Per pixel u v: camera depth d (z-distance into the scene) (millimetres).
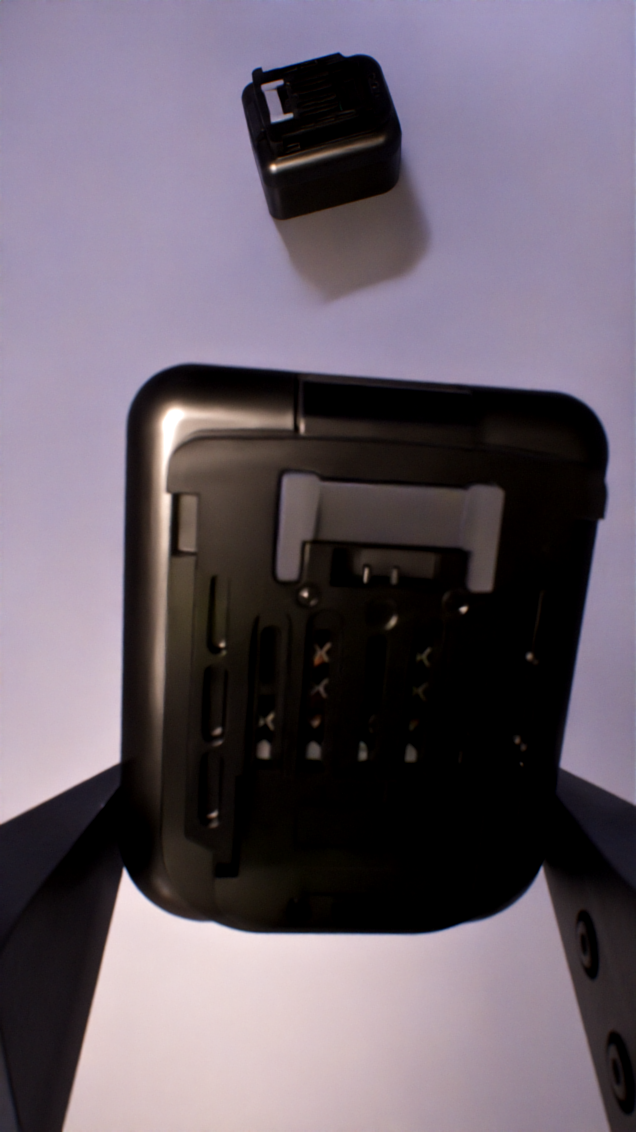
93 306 478
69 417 461
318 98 437
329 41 512
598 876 100
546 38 500
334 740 100
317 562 93
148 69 517
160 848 113
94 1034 381
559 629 110
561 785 123
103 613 431
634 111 482
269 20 520
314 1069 371
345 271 471
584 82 490
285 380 102
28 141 511
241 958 385
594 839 102
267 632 104
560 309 455
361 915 113
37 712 421
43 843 103
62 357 471
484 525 93
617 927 93
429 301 462
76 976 103
